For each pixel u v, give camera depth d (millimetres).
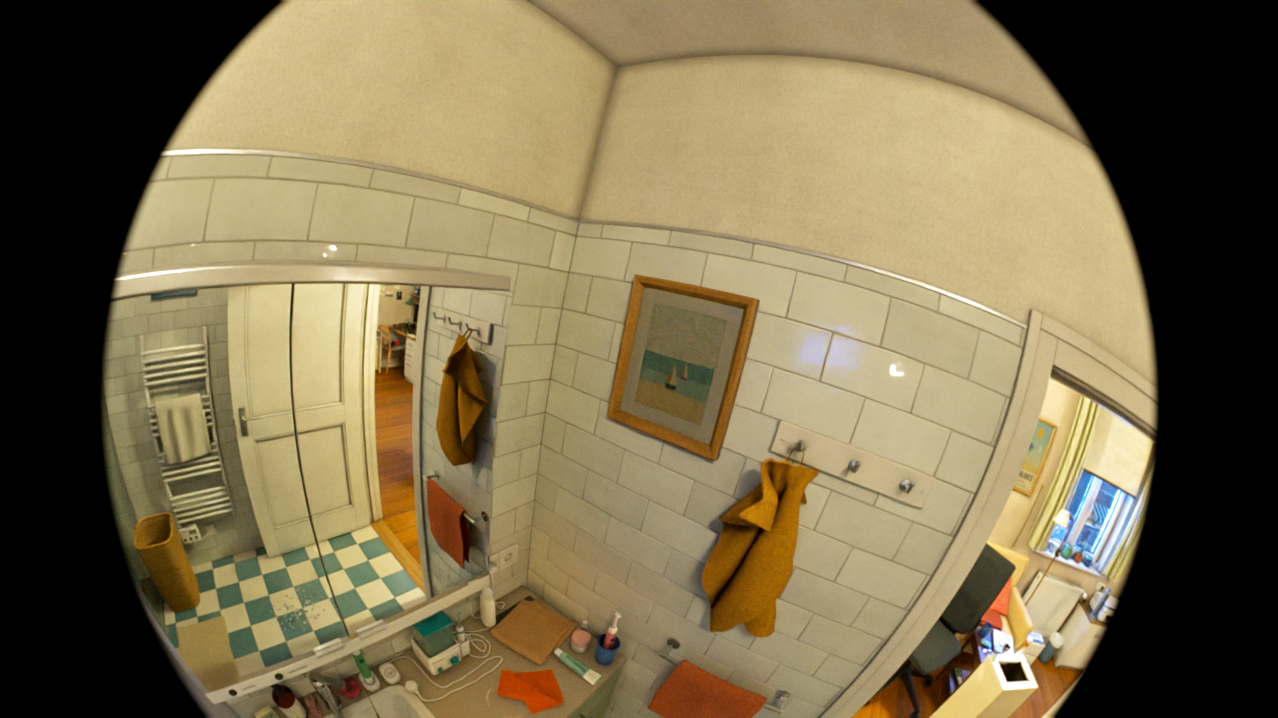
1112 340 299
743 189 734
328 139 392
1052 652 1290
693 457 889
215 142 215
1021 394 459
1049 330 403
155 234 183
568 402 1075
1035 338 427
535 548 1253
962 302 525
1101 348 317
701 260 814
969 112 405
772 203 706
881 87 506
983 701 856
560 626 1124
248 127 255
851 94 550
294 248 427
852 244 633
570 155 858
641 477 975
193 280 190
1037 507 1838
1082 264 327
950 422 568
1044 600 1616
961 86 390
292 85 279
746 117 693
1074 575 1474
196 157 196
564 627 1120
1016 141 356
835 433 706
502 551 1134
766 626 767
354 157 449
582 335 1019
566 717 806
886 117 524
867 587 683
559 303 1031
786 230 702
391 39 370
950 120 441
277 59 223
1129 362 266
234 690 263
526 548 1255
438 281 478
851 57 507
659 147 820
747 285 767
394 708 681
